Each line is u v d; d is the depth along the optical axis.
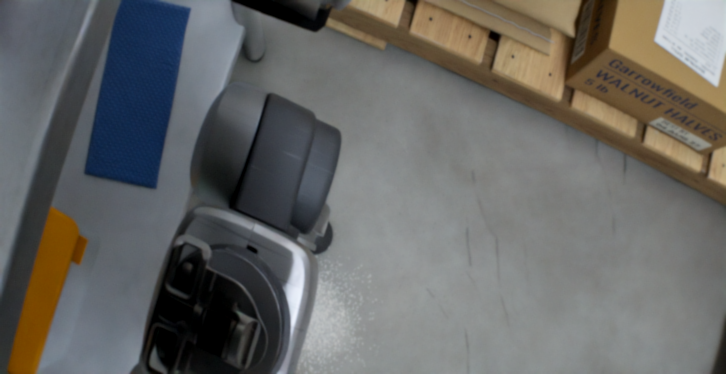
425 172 1.296
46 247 0.878
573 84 1.166
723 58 1.002
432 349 1.265
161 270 0.504
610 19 1.010
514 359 1.275
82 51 0.377
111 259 1.040
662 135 1.192
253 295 0.454
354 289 1.265
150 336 0.429
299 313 0.499
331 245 1.269
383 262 1.274
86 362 1.021
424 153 1.299
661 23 0.997
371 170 1.288
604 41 1.013
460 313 1.275
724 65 1.002
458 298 1.278
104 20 0.395
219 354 0.413
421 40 1.220
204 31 1.087
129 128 1.059
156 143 1.060
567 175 1.317
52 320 0.881
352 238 1.274
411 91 1.309
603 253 1.308
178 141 1.067
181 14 1.083
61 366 1.016
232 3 1.011
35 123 0.364
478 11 1.129
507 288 1.287
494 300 1.283
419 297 1.272
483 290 1.283
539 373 1.276
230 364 0.440
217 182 0.574
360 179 1.285
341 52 1.306
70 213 1.041
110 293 1.035
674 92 1.018
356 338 1.256
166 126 1.064
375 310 1.264
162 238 1.050
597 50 1.037
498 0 1.028
